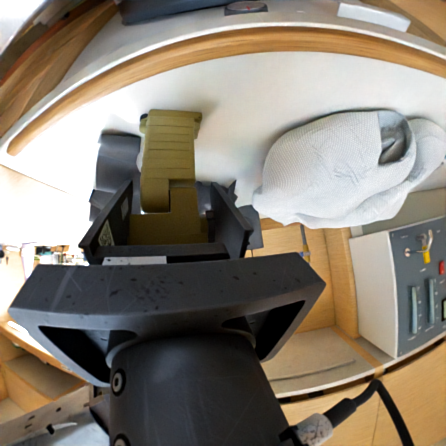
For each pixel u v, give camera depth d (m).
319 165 0.184
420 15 0.099
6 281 0.637
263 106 0.146
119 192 0.091
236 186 0.332
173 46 0.074
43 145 0.121
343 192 0.202
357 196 0.191
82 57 0.184
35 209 0.257
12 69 0.351
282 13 0.074
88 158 0.169
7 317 0.565
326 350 0.500
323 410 0.292
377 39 0.064
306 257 0.721
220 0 0.145
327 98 0.135
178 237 0.110
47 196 0.223
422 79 0.089
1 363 0.391
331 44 0.070
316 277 0.055
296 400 0.332
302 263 0.062
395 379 0.279
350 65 0.097
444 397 0.208
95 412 0.075
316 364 0.435
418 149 0.137
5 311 0.566
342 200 0.212
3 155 0.102
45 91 0.151
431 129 0.124
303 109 0.151
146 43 0.079
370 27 0.067
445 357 0.255
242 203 0.443
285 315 0.067
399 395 0.259
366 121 0.135
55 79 0.163
